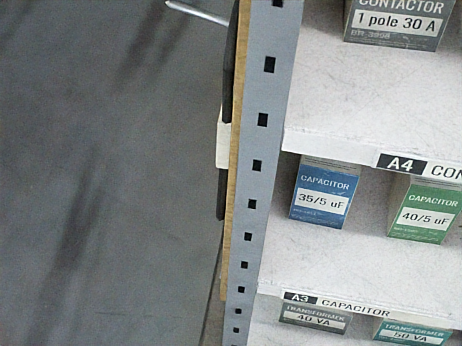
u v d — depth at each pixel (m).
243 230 0.885
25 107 2.158
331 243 1.030
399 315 1.004
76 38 2.275
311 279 1.005
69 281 1.927
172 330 1.878
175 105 2.177
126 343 1.859
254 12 0.585
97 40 2.274
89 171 2.072
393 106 0.722
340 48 0.751
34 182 2.051
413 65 0.744
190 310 1.903
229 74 0.758
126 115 2.157
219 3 2.353
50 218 2.005
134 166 2.083
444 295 1.001
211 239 1.993
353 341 1.362
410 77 0.738
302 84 0.730
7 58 2.234
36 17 2.306
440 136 0.708
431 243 1.033
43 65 2.226
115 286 1.925
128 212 2.020
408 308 0.992
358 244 1.030
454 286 1.007
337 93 0.726
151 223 2.008
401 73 0.740
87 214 2.013
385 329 1.315
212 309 1.906
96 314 1.890
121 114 2.158
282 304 1.308
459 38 0.762
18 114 2.147
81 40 2.272
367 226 1.043
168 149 2.111
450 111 0.721
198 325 1.886
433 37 0.734
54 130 2.127
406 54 0.750
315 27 0.762
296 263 1.015
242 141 0.733
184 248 1.979
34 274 1.932
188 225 2.009
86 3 2.337
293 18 0.582
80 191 2.043
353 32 0.740
